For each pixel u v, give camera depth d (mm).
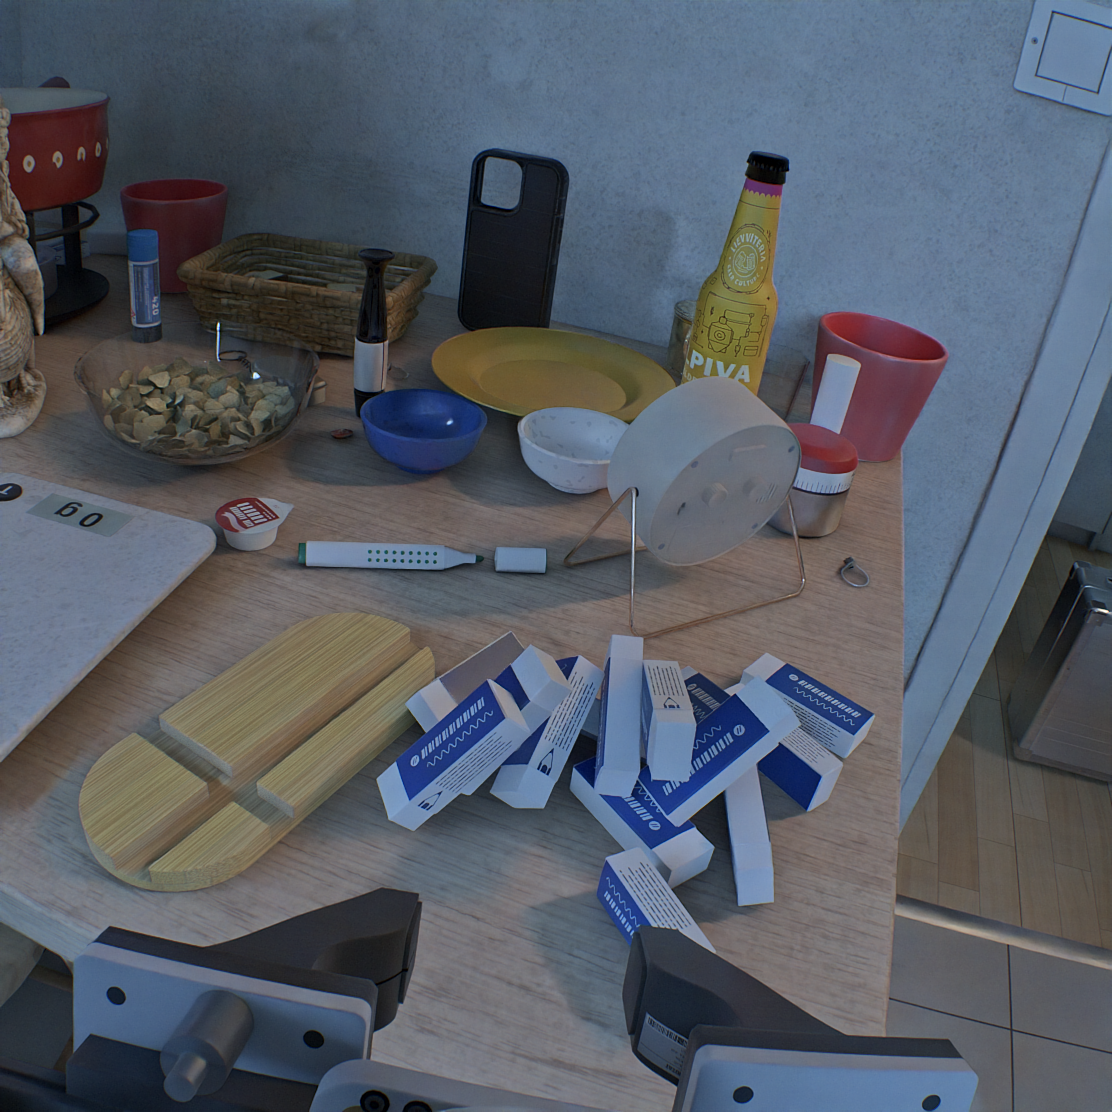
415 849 362
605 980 323
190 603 471
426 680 429
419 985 311
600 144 843
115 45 927
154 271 725
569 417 656
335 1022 118
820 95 764
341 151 919
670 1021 169
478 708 364
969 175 757
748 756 365
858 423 717
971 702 1719
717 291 602
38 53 957
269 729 387
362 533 550
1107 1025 1125
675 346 827
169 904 320
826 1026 152
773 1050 124
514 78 834
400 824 365
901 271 818
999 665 1835
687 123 811
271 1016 118
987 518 891
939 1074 121
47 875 319
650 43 784
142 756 362
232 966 124
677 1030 168
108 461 580
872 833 401
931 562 947
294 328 758
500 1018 304
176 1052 106
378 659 443
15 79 970
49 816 342
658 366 796
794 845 390
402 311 794
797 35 744
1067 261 765
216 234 857
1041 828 1448
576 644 489
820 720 442
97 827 328
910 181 776
